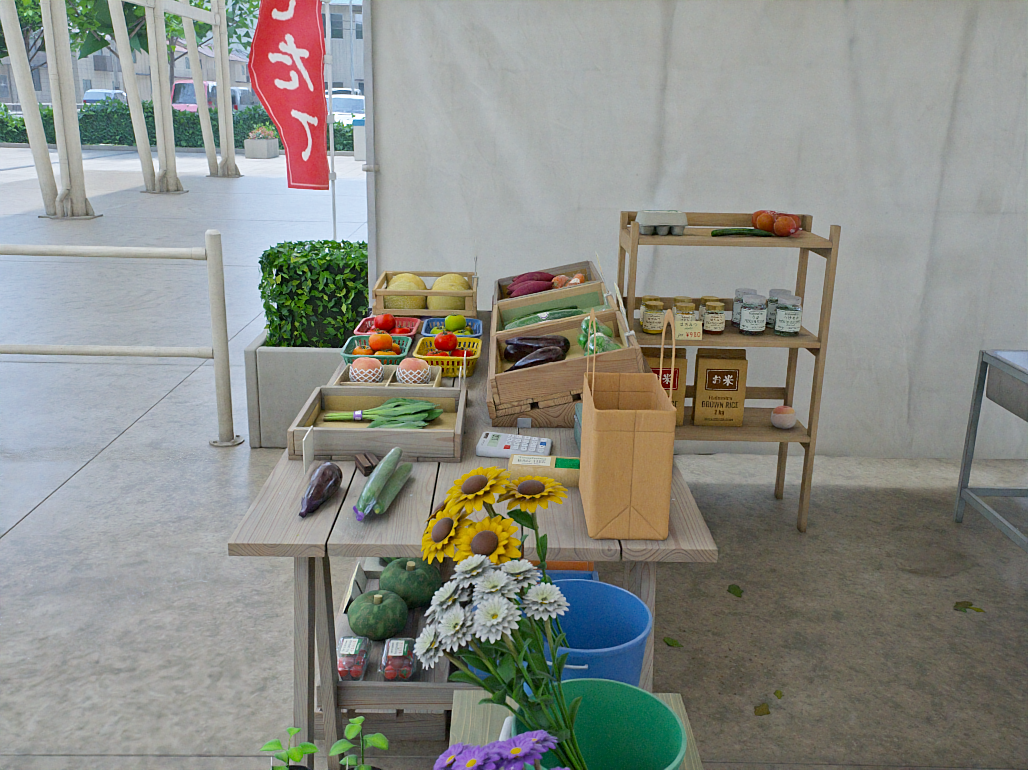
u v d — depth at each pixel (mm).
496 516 1149
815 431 3150
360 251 3865
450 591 1019
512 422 2083
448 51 3260
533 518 1208
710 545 1545
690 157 3353
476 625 958
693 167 3356
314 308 3865
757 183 3378
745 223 3279
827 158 3363
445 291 2861
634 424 1504
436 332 2734
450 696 1988
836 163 3366
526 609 991
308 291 3846
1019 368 2965
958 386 3585
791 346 3069
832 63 3272
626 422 1503
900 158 3349
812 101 3306
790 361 3384
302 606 1662
